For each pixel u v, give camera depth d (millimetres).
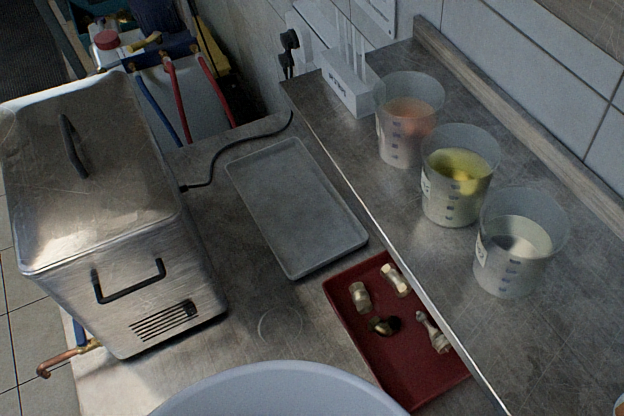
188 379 805
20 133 723
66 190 660
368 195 499
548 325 417
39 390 1654
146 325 775
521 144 544
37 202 648
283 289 905
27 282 1895
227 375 442
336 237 968
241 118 1795
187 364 820
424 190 457
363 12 796
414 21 641
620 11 133
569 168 493
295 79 607
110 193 658
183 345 839
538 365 397
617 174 460
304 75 611
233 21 1733
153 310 759
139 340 793
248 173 1065
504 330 414
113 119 743
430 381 804
